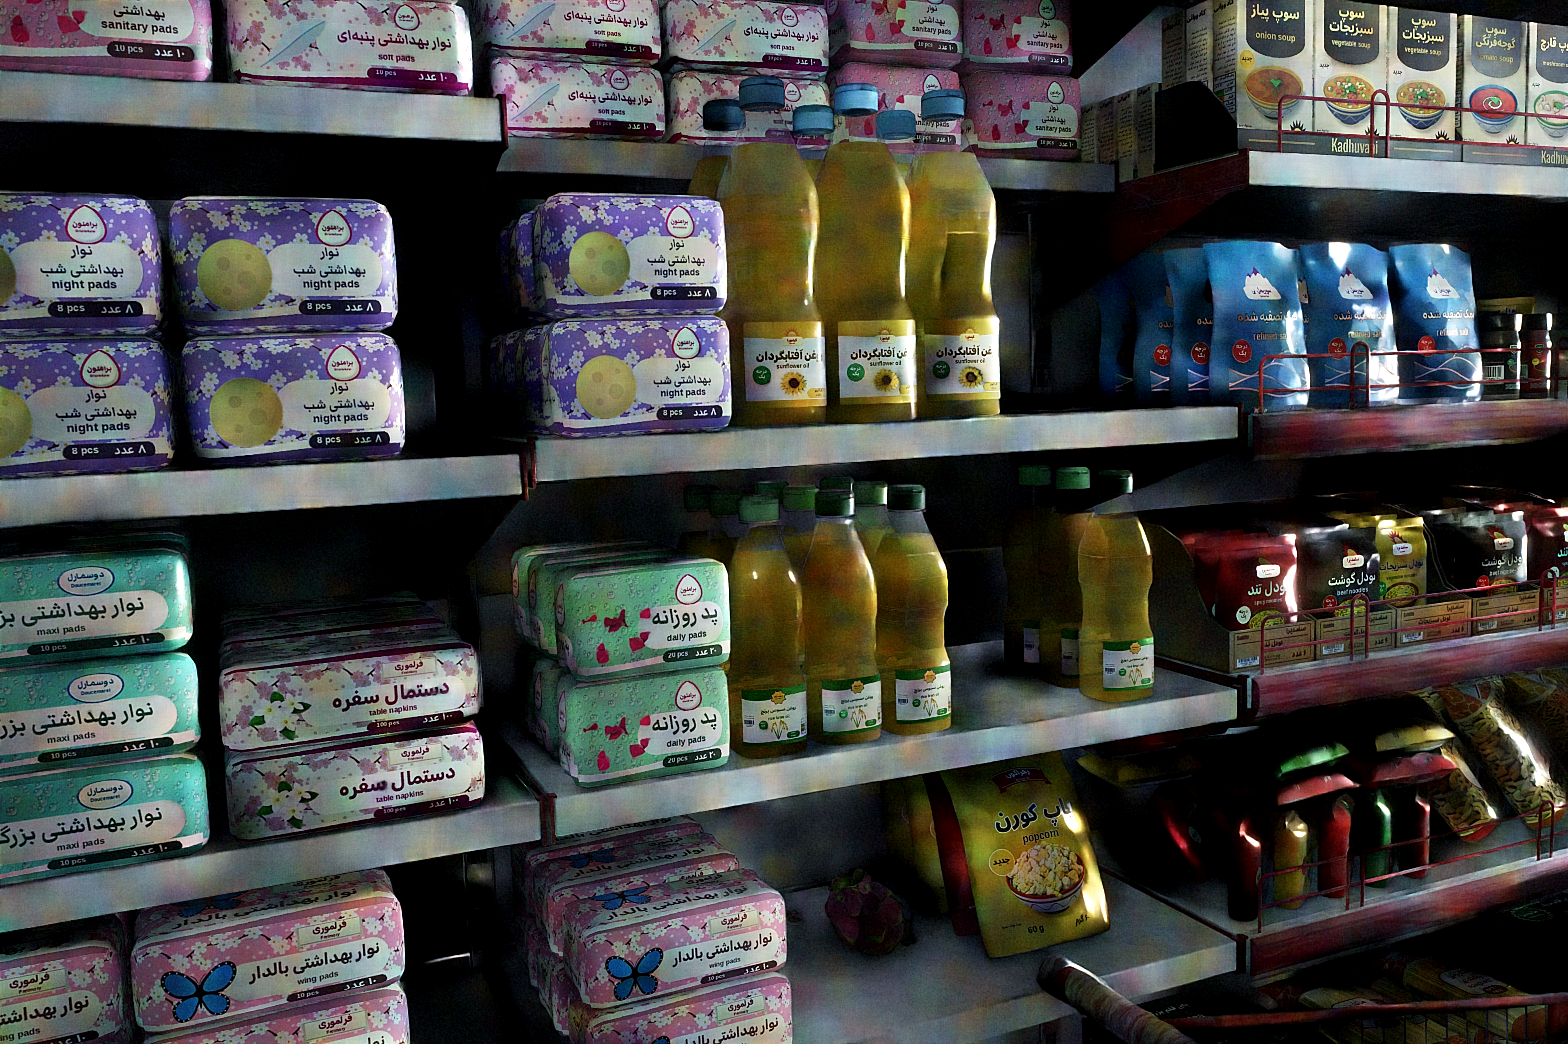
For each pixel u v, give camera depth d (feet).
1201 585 4.760
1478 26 4.825
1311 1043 5.552
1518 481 6.184
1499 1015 5.569
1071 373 5.559
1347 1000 5.683
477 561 4.603
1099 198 4.989
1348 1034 5.496
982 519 5.440
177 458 3.869
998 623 5.515
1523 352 5.156
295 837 3.316
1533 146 4.943
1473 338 5.020
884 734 4.095
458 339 4.506
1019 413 4.341
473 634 4.612
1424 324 4.928
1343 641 4.818
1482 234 6.317
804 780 3.869
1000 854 4.541
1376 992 6.166
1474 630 5.098
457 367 4.512
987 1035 4.217
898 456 3.906
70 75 2.958
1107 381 5.151
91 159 3.387
